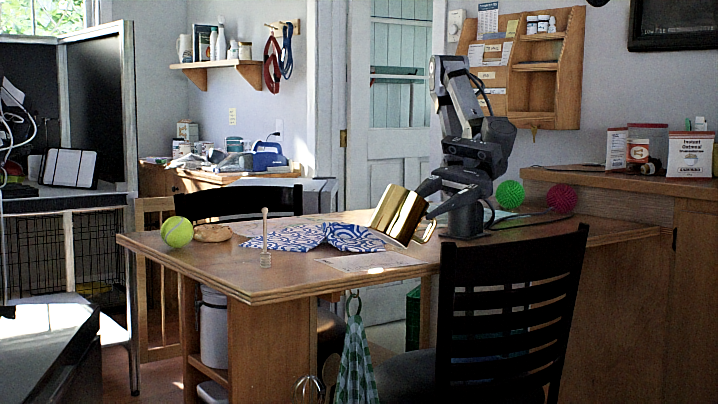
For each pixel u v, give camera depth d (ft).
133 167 9.596
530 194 7.158
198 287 5.169
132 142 9.553
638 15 7.160
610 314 6.527
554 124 7.819
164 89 15.787
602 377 6.643
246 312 4.605
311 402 4.982
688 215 5.811
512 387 4.712
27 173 10.752
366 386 4.589
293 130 12.754
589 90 7.893
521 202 6.885
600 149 7.837
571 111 7.904
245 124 14.132
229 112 14.617
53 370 3.354
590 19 7.818
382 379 5.235
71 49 11.736
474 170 4.663
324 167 12.274
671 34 6.909
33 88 11.877
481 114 5.209
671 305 6.051
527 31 8.286
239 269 4.392
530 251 4.503
